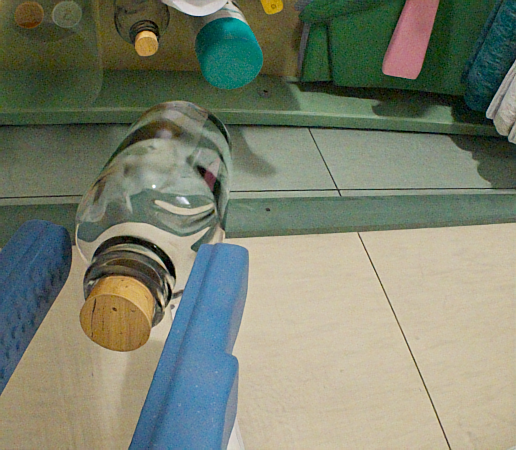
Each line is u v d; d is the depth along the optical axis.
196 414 0.082
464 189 0.473
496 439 0.301
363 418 0.297
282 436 0.279
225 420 0.083
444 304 0.372
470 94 0.465
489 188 0.487
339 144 0.471
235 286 0.111
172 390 0.086
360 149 0.474
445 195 0.451
